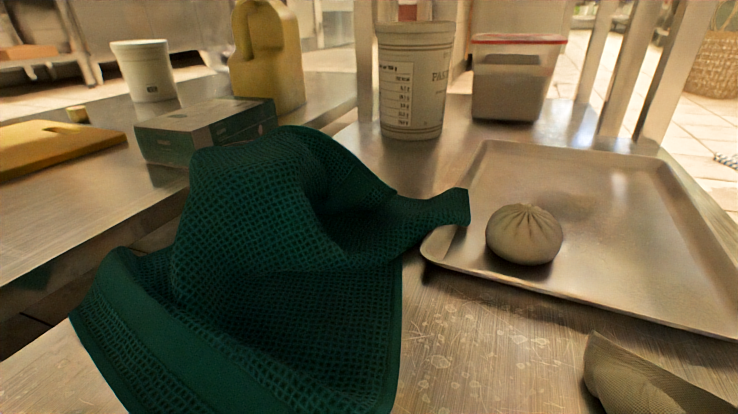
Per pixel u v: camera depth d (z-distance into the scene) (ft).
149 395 0.813
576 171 1.862
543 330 0.963
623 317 0.997
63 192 1.630
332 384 0.828
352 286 1.119
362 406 0.723
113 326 0.984
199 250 1.024
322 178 1.349
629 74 2.366
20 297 1.124
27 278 1.133
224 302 1.045
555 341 0.931
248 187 1.048
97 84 8.285
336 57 12.088
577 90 3.676
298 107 2.958
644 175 1.801
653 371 0.840
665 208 1.510
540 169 1.894
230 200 1.048
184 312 0.907
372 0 2.383
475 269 1.091
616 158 1.899
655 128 2.127
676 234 1.340
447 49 2.140
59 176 1.794
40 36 8.014
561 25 7.778
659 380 0.820
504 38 3.055
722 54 5.647
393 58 2.133
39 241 1.279
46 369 0.890
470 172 1.764
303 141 1.403
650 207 1.520
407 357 0.898
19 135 2.261
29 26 7.993
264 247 1.080
